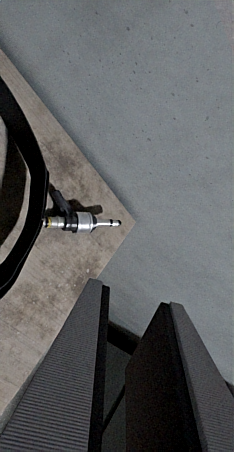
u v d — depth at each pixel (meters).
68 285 0.269
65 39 0.188
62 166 0.260
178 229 0.293
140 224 0.332
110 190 0.296
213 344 0.540
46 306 0.255
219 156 0.191
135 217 0.325
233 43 0.135
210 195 0.226
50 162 0.252
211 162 0.199
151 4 0.142
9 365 0.237
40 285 0.251
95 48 0.180
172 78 0.166
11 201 0.232
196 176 0.218
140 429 0.050
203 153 0.197
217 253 0.286
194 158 0.205
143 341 0.063
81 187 0.273
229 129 0.171
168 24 0.145
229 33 0.132
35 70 0.228
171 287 0.433
